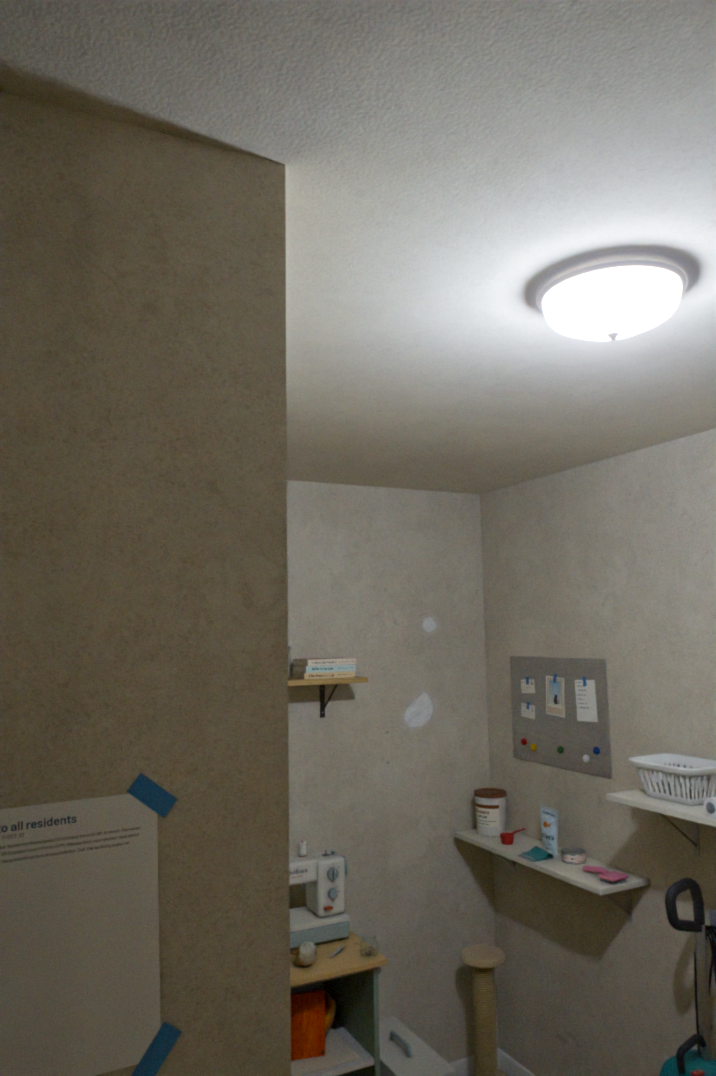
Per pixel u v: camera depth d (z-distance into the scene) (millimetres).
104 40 801
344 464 2871
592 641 2875
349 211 1141
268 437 967
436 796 3275
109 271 904
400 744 3229
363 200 1113
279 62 838
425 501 3422
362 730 3161
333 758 3092
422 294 1429
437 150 998
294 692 3052
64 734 824
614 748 2755
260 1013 880
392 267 1321
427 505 3424
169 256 938
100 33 791
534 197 1111
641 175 1059
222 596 918
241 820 897
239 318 969
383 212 1146
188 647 893
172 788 867
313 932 2679
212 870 875
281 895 907
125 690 857
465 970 3239
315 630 3122
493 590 3432
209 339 948
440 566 3417
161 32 792
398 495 3365
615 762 2748
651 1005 2556
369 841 3118
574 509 2989
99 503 868
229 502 935
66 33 790
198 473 923
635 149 1001
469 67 850
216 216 971
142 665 868
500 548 3399
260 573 942
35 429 848
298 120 935
